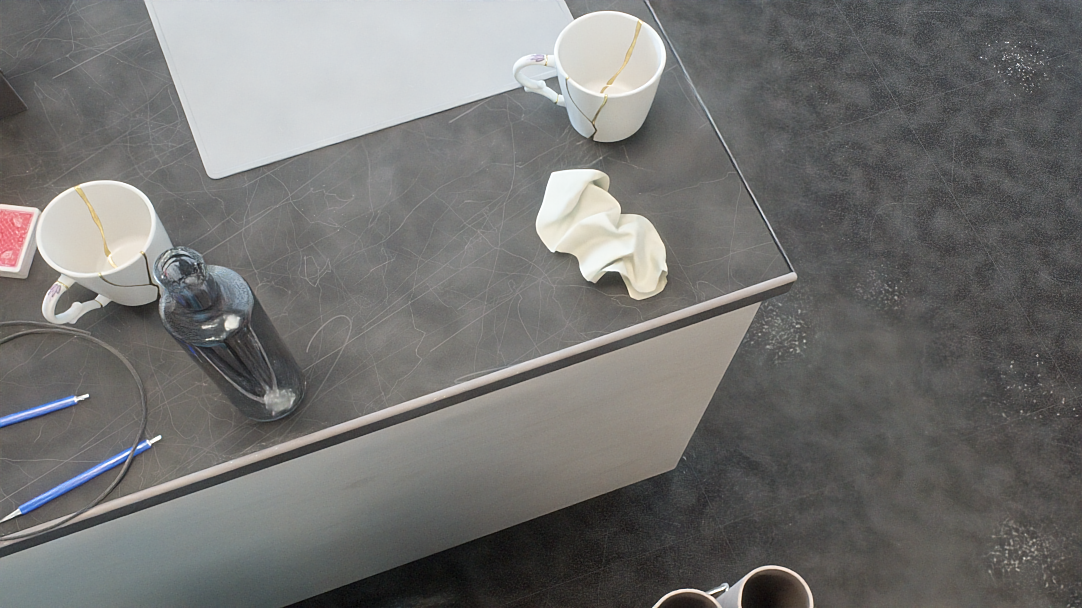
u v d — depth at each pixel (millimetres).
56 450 969
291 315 1014
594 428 1352
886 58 2173
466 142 1075
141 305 1016
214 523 1155
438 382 993
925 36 2191
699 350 1193
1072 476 1894
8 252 1015
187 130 1078
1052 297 2005
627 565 1838
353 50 1107
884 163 2095
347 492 1226
